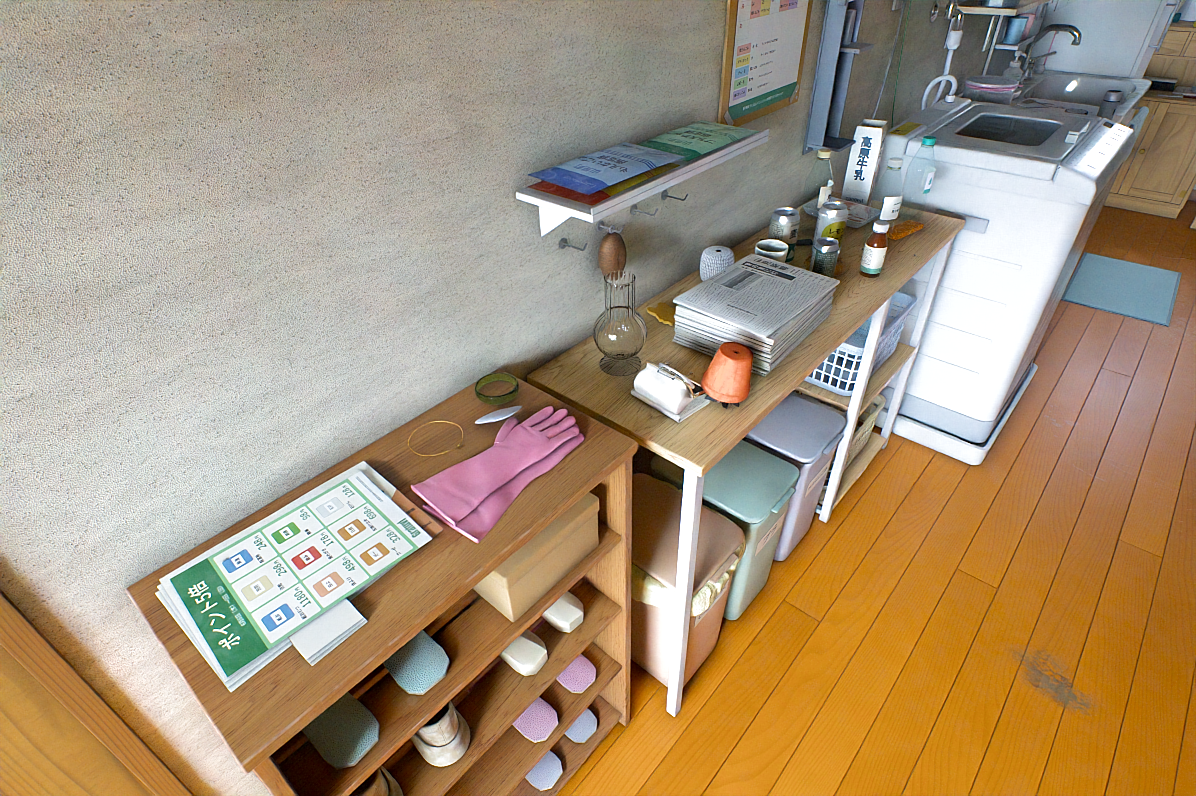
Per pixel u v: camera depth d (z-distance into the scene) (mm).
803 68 1553
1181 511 1933
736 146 1147
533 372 1217
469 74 876
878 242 1425
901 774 1379
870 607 1705
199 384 765
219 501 842
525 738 1218
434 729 950
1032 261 1755
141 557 793
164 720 908
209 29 638
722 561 1327
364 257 864
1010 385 1990
